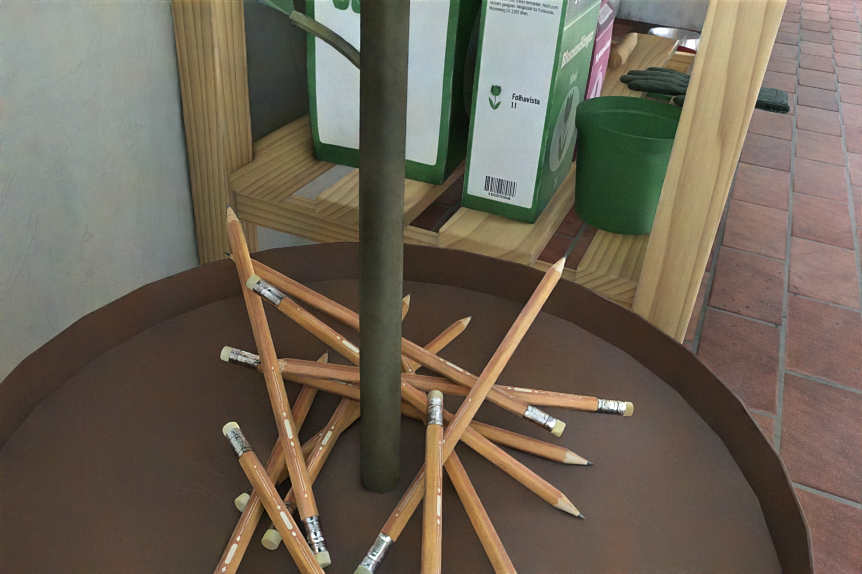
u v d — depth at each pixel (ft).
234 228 1.241
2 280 1.866
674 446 1.241
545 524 1.083
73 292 2.095
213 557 0.996
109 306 1.323
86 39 1.905
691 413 1.316
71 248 2.045
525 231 2.156
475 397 1.109
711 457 1.225
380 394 1.014
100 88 1.989
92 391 1.254
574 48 2.085
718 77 1.633
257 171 2.377
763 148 5.328
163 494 1.080
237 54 2.225
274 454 1.094
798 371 3.086
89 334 1.303
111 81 2.018
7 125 1.763
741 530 1.099
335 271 1.599
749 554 1.063
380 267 0.912
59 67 1.853
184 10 2.112
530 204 2.171
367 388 1.015
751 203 4.510
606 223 2.175
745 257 3.902
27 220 1.887
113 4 1.954
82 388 1.259
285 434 1.063
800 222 4.319
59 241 2.000
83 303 2.142
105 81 1.999
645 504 1.129
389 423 1.047
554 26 1.912
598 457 1.207
